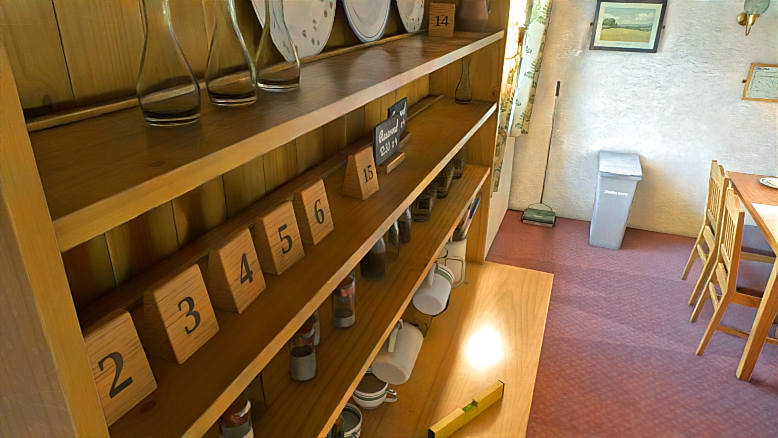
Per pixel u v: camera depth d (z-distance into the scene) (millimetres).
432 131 1272
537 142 4300
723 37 3583
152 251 650
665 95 3840
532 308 1593
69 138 419
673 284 3478
